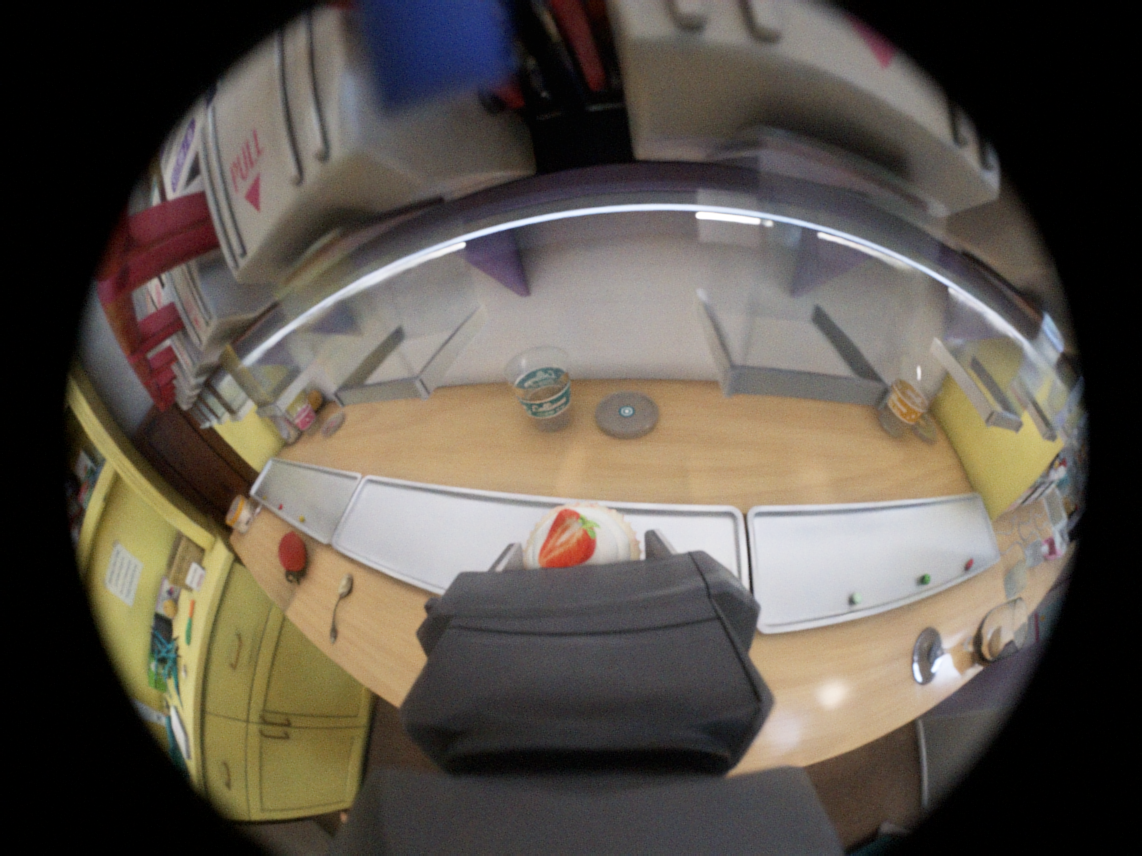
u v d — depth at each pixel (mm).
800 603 213
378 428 528
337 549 329
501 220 140
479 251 248
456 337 100
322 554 343
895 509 231
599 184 111
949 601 118
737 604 71
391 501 390
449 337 98
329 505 406
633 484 352
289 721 310
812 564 235
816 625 185
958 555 141
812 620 195
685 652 52
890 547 207
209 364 106
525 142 90
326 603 286
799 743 118
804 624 190
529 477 385
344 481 438
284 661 421
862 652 152
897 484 254
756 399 409
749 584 246
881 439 307
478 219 140
